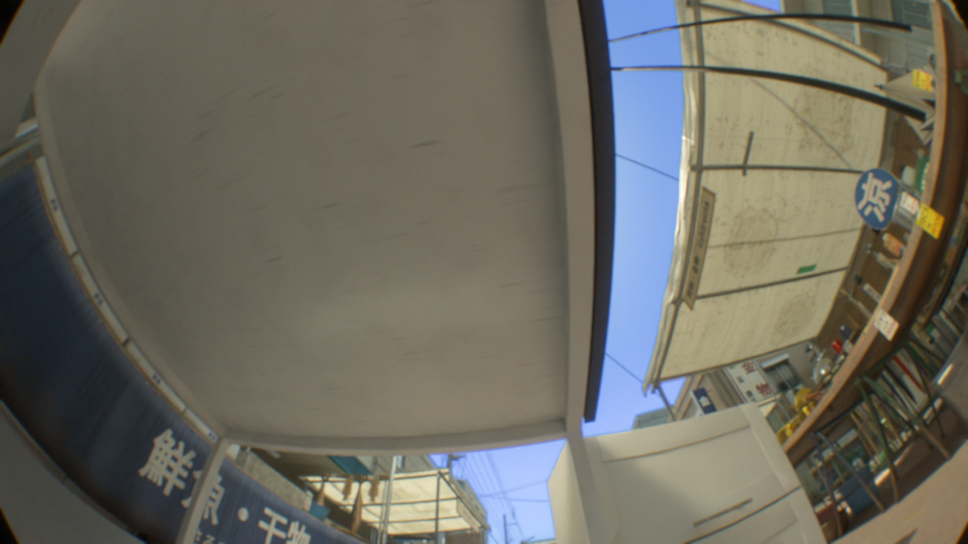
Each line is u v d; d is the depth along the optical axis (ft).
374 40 1.087
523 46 1.141
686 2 4.127
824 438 2.857
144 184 1.257
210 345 2.028
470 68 1.189
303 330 1.942
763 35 4.146
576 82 1.116
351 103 1.232
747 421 2.609
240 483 3.351
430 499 15.279
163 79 0.955
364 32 1.061
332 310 1.856
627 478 2.333
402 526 17.925
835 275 7.563
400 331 1.964
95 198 1.202
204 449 2.934
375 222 1.560
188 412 2.958
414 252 1.665
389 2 0.998
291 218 1.511
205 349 2.056
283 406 2.456
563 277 1.781
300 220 1.522
